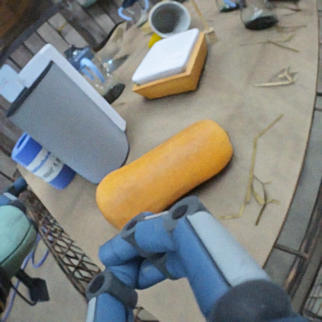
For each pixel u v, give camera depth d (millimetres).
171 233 80
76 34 1741
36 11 3319
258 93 228
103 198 185
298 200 824
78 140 238
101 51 478
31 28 1416
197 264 54
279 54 242
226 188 192
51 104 205
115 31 466
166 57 349
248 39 298
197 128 183
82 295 227
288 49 238
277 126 193
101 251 111
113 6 1969
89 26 1861
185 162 179
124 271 108
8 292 124
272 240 145
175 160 180
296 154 168
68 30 1672
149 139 289
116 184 184
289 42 244
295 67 216
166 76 282
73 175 343
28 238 156
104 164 270
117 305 85
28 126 208
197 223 70
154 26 464
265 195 167
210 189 201
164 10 461
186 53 266
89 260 1314
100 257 110
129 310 87
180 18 454
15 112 191
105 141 262
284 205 153
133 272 110
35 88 188
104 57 502
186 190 191
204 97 275
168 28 492
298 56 221
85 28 1730
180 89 295
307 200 798
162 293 169
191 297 154
